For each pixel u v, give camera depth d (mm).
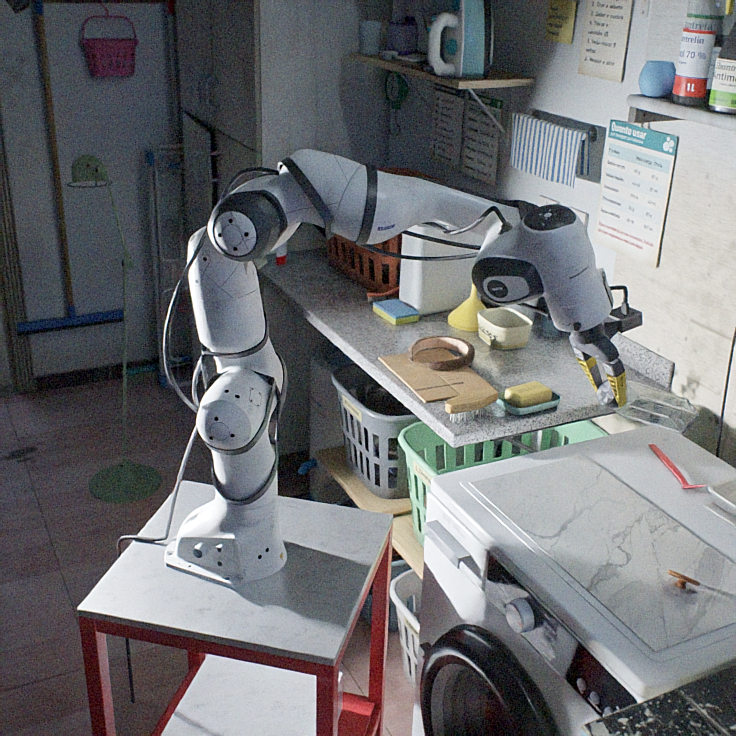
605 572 1503
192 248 1504
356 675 2481
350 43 2863
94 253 3808
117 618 1613
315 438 2919
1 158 3506
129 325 3992
